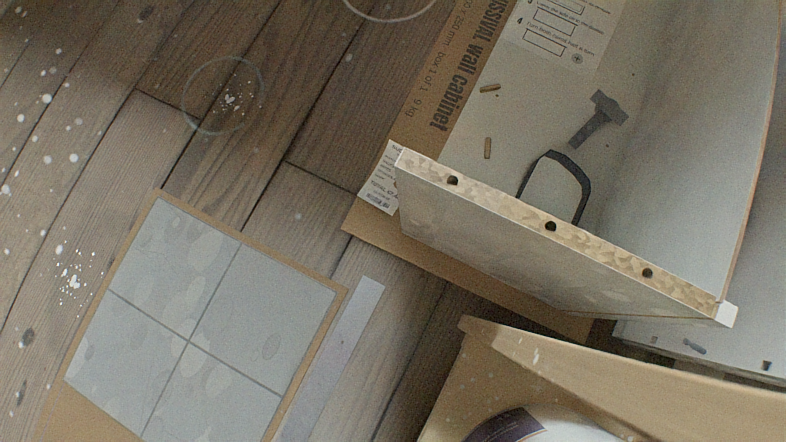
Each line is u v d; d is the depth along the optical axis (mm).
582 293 362
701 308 244
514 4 617
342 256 561
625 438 382
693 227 309
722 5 410
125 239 563
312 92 601
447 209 312
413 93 590
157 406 510
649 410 101
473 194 264
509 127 559
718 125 332
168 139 592
